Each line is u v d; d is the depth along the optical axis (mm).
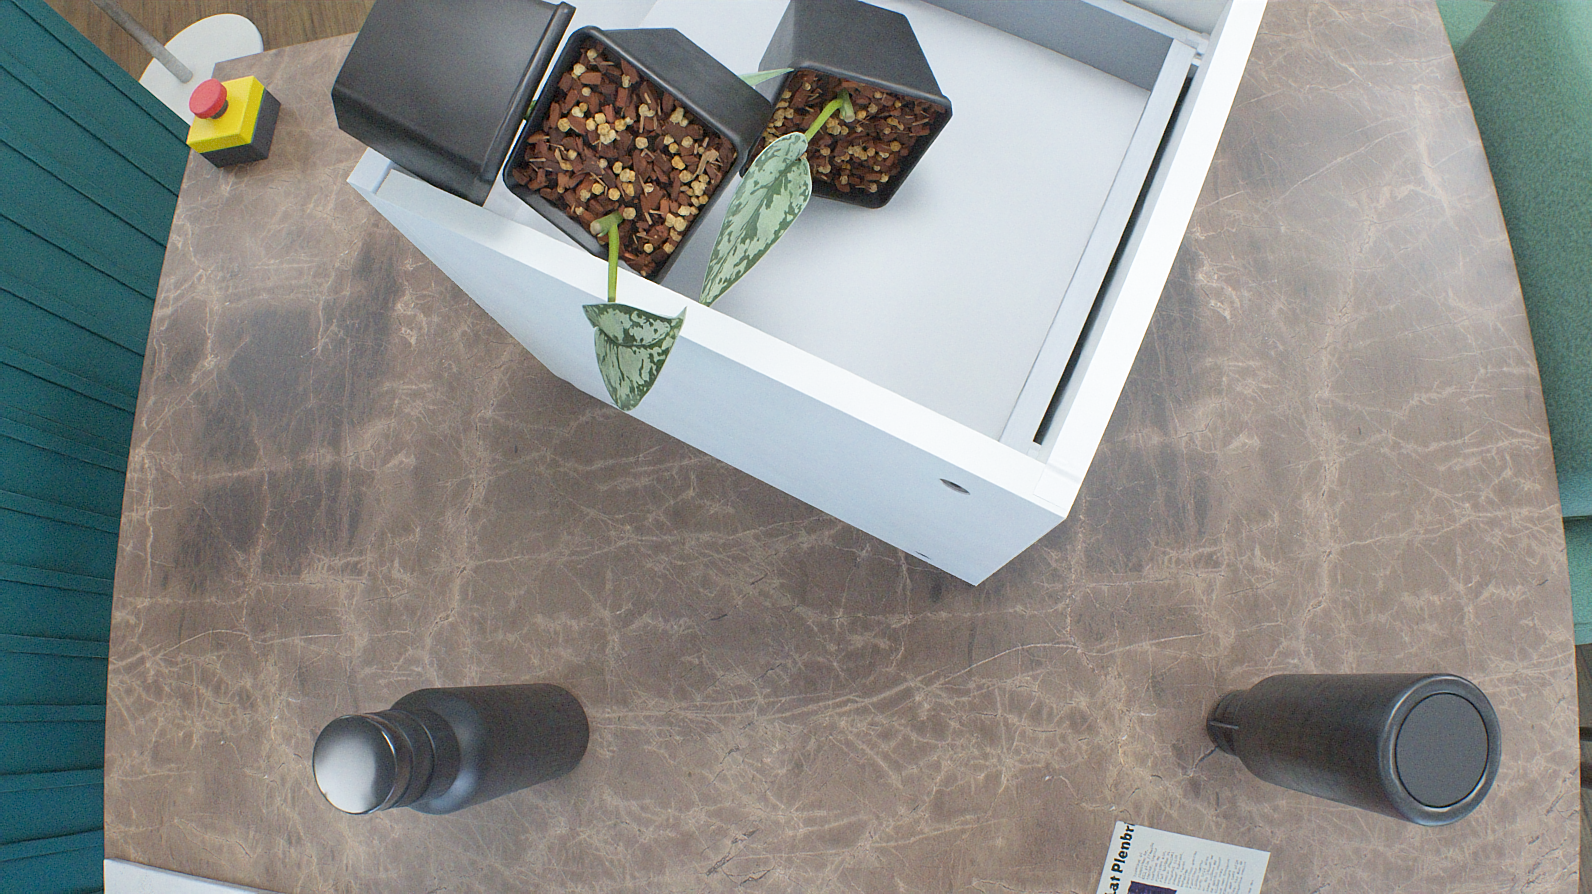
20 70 1023
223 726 690
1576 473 663
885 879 621
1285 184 708
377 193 408
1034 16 507
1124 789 618
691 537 689
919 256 505
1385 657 617
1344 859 588
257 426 747
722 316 376
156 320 785
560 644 680
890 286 503
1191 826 607
